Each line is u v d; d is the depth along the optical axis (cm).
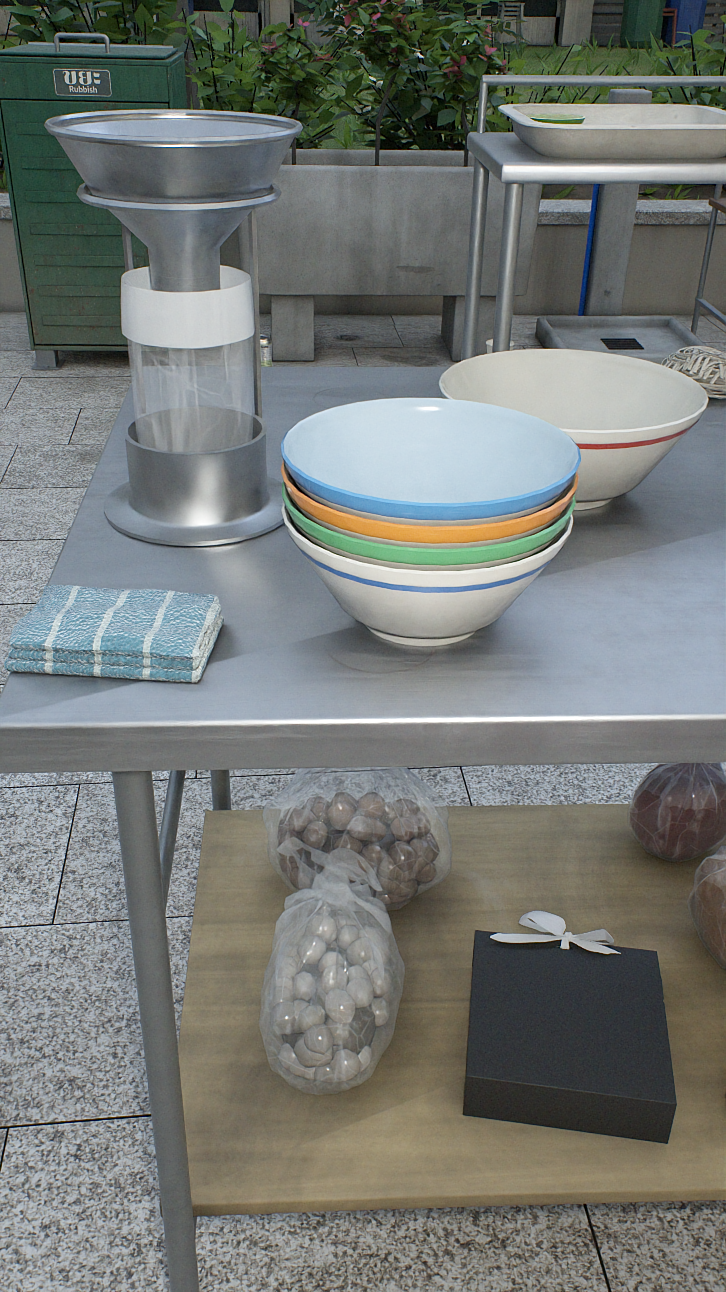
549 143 82.2
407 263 351.9
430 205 342.8
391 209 342.9
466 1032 99.5
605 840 122.2
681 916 112.4
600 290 395.6
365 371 105.6
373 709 56.1
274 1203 85.7
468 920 111.3
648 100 365.5
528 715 56.0
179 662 57.7
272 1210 86.1
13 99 333.4
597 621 64.4
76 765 56.0
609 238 386.8
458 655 60.8
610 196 379.8
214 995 102.6
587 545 73.2
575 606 65.9
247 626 63.2
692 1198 87.7
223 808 126.9
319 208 341.8
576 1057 91.3
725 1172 88.4
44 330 350.3
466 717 55.8
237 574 68.8
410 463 66.0
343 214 343.1
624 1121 89.7
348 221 344.2
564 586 68.1
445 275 354.5
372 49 348.0
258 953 107.1
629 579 69.0
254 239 72.8
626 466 73.2
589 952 100.9
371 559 55.0
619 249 388.8
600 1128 90.5
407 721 55.6
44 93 317.2
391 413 65.8
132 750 55.7
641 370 83.2
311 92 340.5
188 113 71.5
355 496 53.3
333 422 64.1
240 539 72.7
